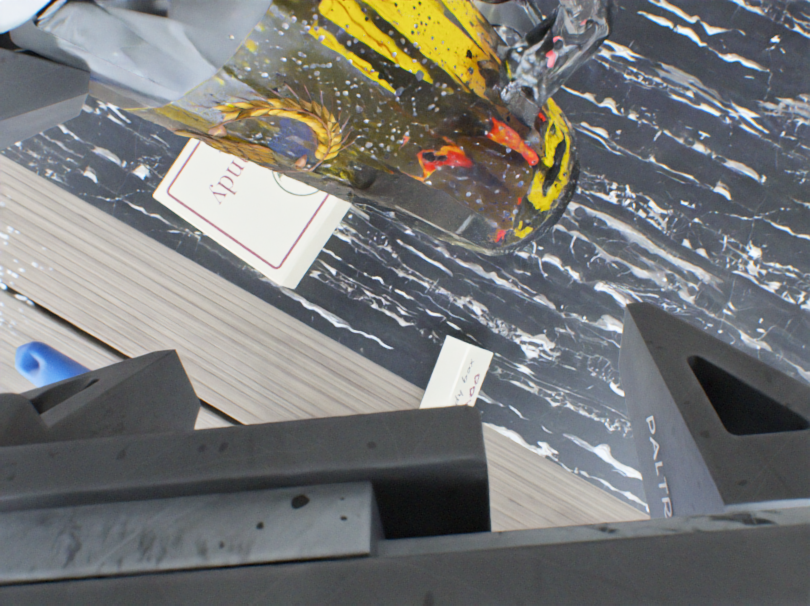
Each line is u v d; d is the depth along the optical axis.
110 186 0.423
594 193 0.390
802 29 0.382
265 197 0.380
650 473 0.115
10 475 0.069
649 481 0.116
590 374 0.385
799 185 0.378
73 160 0.427
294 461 0.066
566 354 0.387
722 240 0.381
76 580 0.062
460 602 0.052
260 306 0.410
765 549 0.053
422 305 0.398
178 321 0.415
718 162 0.383
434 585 0.054
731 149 0.383
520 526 0.386
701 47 0.388
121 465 0.068
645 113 0.389
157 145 0.421
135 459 0.068
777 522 0.063
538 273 0.391
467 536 0.066
